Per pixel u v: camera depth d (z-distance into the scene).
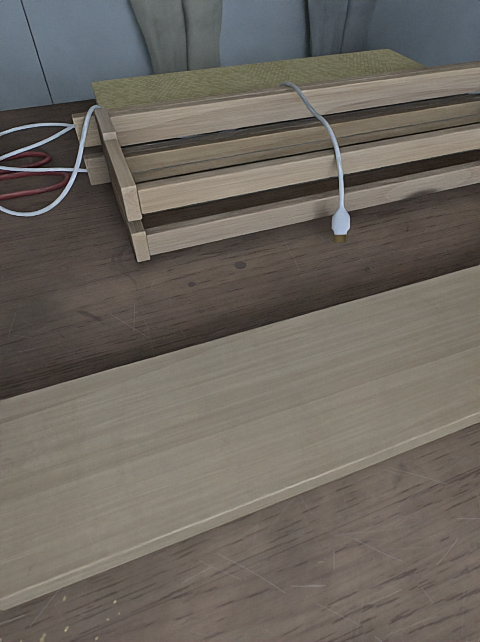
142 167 0.374
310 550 0.180
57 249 0.323
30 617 0.163
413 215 0.356
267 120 0.385
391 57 0.564
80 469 0.189
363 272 0.305
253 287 0.294
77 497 0.180
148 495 0.181
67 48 1.453
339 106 0.402
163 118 0.351
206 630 0.161
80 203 0.368
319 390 0.218
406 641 0.158
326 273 0.304
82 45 1.462
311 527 0.186
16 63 1.431
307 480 0.186
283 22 1.641
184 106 0.351
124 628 0.161
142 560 0.177
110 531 0.171
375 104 0.414
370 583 0.171
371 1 1.595
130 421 0.205
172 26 1.416
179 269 0.307
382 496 0.195
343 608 0.165
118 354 0.253
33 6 1.344
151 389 0.218
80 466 0.190
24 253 0.319
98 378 0.223
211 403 0.212
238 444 0.197
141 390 0.217
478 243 0.329
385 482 0.200
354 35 1.663
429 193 0.363
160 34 1.420
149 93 0.469
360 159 0.311
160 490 0.182
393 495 0.196
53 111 0.510
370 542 0.182
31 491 0.182
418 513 0.190
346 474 0.200
